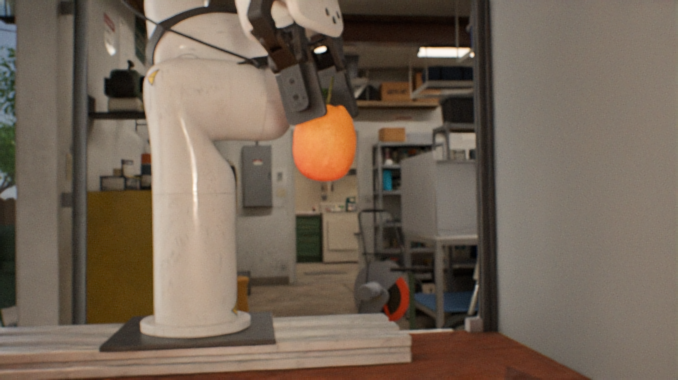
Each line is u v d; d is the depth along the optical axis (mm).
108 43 3439
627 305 556
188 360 668
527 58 753
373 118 8604
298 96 463
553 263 695
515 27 785
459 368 670
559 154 677
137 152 4247
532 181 744
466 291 5950
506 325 827
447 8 5864
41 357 644
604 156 590
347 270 10109
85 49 2595
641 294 535
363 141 8579
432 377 637
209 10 801
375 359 689
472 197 5821
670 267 497
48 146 2535
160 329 682
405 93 8349
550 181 699
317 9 482
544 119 711
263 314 816
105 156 3353
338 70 532
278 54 453
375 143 8599
